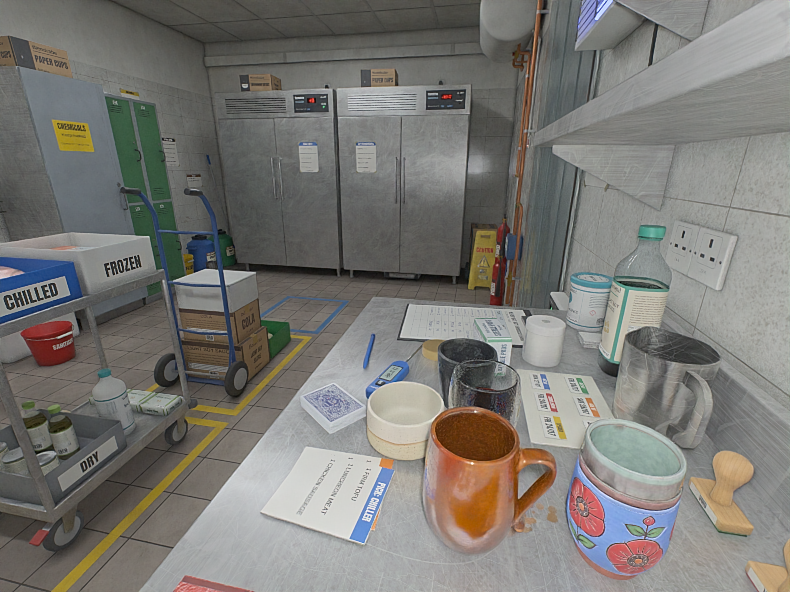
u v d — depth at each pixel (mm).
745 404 460
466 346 616
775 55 164
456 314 945
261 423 1933
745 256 533
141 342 2807
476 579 341
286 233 4374
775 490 408
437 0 3444
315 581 339
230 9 3676
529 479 451
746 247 532
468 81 4249
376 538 378
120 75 3638
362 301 3696
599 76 1259
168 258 3781
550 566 353
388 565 353
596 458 316
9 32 2767
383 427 460
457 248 4035
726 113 323
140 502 1474
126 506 1458
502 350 656
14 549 1292
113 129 3115
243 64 4632
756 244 514
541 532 386
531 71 2509
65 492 1270
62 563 1247
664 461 333
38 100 2511
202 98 4730
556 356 699
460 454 410
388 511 408
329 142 3947
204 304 2166
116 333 2954
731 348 548
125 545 1308
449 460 323
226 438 1825
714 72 205
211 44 4672
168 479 1583
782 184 478
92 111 2866
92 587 1177
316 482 439
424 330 851
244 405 2076
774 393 467
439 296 3856
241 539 376
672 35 787
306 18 3886
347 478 445
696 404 443
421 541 376
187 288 2155
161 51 4080
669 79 254
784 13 160
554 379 660
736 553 366
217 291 2120
